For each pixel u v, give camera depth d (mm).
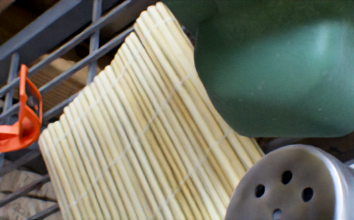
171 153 384
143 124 413
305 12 68
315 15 68
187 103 385
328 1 68
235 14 70
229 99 72
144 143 404
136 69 436
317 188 189
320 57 67
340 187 185
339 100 71
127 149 413
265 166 205
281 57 69
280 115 73
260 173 205
